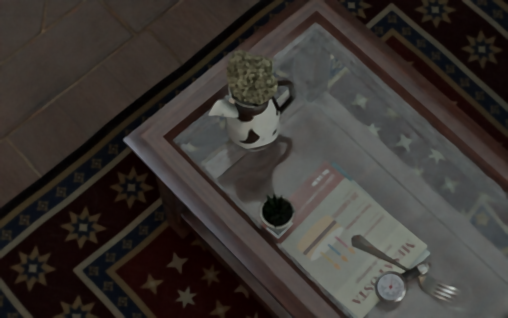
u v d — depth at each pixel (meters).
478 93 2.363
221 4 2.477
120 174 2.285
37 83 2.390
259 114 1.714
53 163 2.305
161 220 2.240
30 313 2.153
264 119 1.725
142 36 2.441
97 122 2.347
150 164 1.826
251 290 2.033
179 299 2.165
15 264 2.200
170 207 2.087
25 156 2.313
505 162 1.805
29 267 2.197
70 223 2.238
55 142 2.326
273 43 1.910
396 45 2.418
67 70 2.404
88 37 2.441
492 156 1.810
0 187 2.282
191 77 2.383
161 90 2.369
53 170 2.288
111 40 2.437
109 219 2.242
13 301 2.163
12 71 2.405
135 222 2.238
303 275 1.731
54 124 2.346
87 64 2.410
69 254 2.209
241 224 1.761
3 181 2.288
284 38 1.917
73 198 2.261
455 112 1.852
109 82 2.390
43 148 2.320
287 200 1.751
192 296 2.167
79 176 2.281
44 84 2.389
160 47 2.428
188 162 1.812
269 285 1.729
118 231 2.230
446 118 1.842
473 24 2.440
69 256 2.207
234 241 1.756
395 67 1.886
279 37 1.915
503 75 2.382
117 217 2.243
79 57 2.418
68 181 2.276
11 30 2.452
